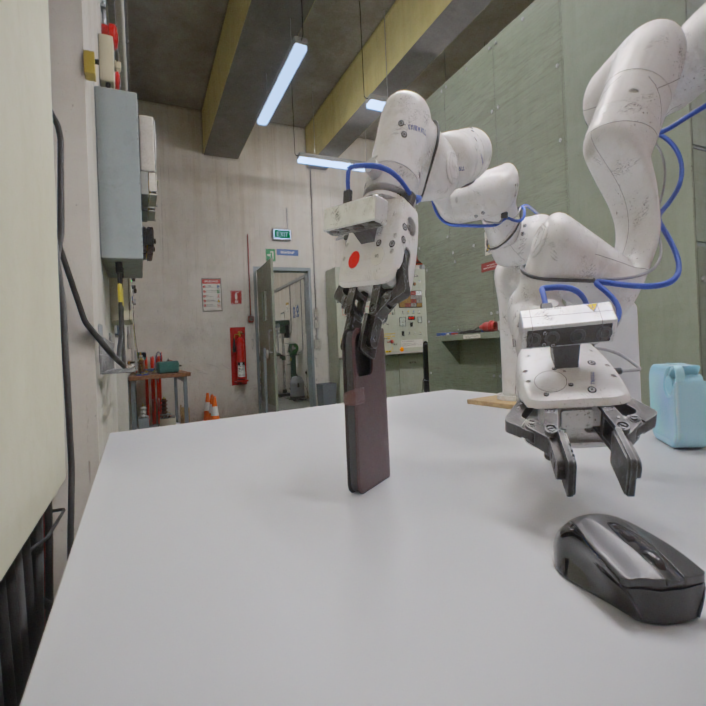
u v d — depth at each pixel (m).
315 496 0.544
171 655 0.270
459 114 2.970
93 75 1.316
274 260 7.759
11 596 0.619
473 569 0.348
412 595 0.318
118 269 1.713
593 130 0.583
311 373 8.071
